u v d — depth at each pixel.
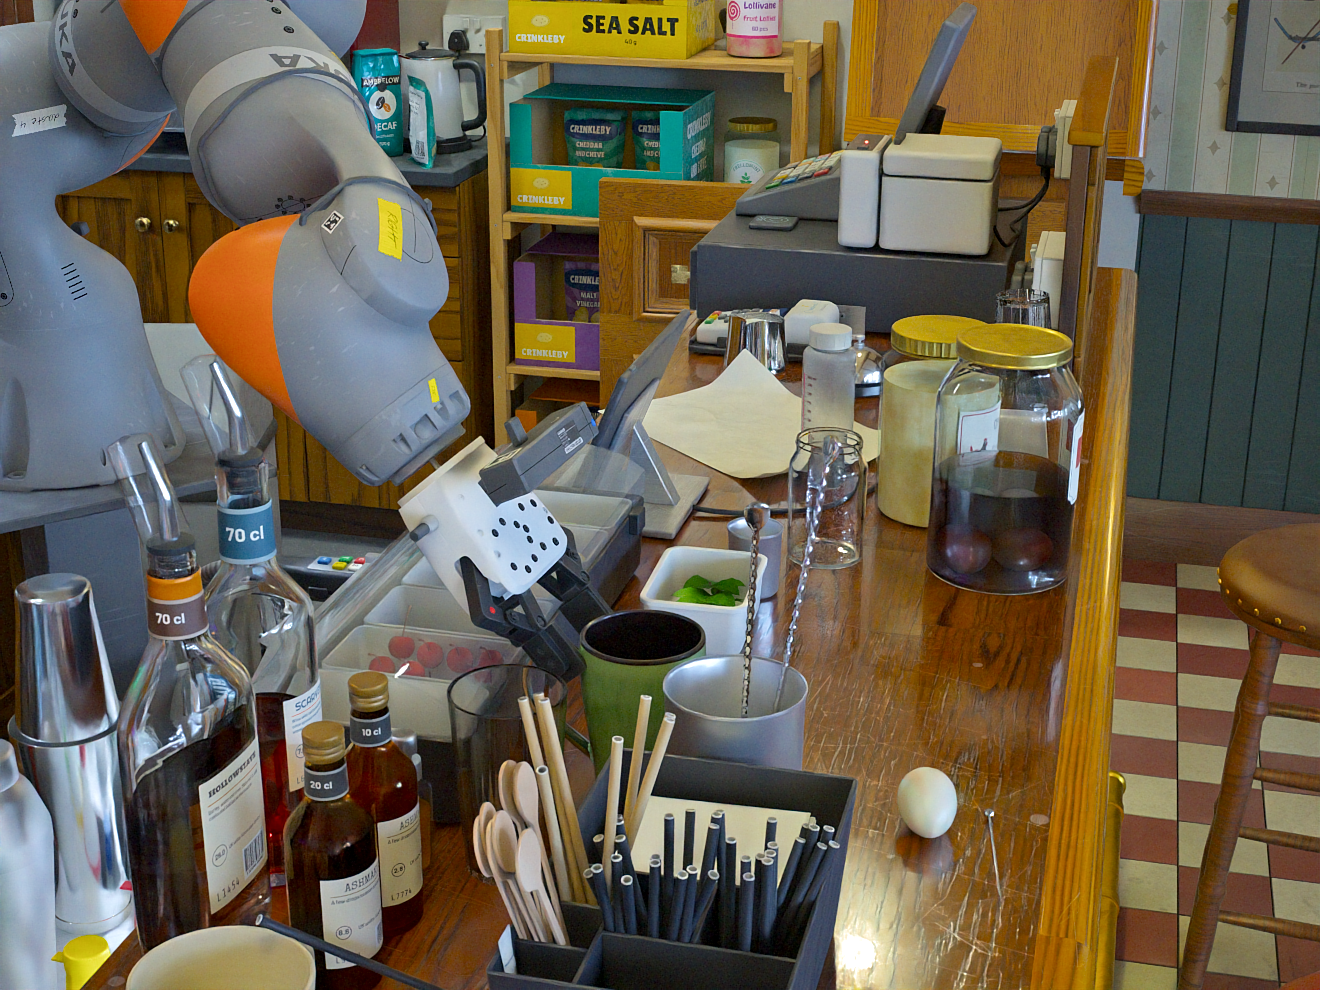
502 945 0.980
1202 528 4.359
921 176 2.386
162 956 1.043
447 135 4.248
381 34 4.315
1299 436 4.248
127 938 1.166
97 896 1.466
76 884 1.456
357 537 4.520
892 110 3.737
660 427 2.101
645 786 1.037
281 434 4.405
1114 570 1.743
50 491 1.863
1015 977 1.135
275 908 1.200
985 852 1.270
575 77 4.380
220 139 1.348
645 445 1.839
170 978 1.049
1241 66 3.987
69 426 1.862
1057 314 2.209
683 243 3.919
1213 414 4.280
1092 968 1.162
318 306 1.238
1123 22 3.608
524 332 4.222
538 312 4.382
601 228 3.931
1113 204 4.174
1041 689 1.501
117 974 1.130
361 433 1.266
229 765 1.101
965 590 1.685
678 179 4.011
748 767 1.170
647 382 1.845
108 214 4.328
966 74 3.693
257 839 1.145
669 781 1.186
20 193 1.787
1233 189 4.098
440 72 4.208
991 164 2.355
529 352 4.235
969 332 1.674
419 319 1.268
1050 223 3.744
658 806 1.165
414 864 1.165
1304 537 2.532
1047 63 3.653
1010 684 1.509
